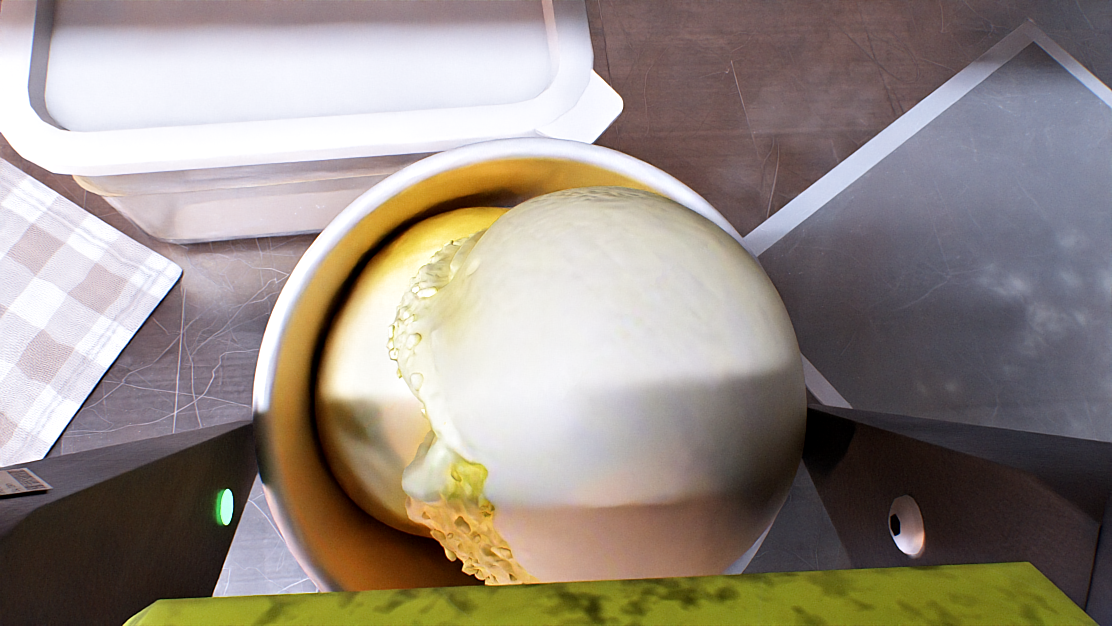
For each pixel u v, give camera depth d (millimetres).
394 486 121
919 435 87
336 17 258
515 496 86
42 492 67
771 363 92
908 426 94
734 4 364
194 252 305
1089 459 71
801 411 98
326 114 245
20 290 293
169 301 297
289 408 118
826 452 109
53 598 63
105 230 304
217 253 305
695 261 93
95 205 309
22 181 308
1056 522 63
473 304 91
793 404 95
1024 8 376
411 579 130
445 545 102
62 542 65
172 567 85
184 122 241
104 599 71
